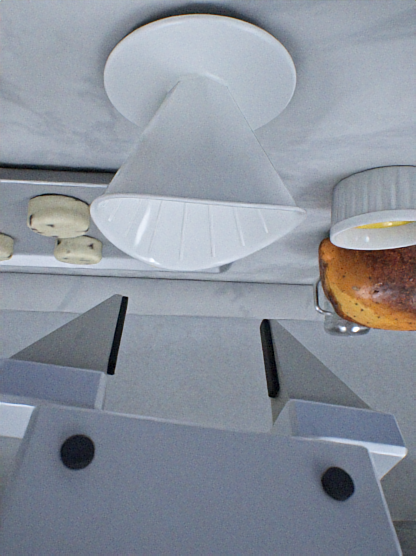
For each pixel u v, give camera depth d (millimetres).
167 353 830
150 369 822
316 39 213
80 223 422
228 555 69
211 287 834
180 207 268
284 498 78
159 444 81
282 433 108
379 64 230
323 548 73
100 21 204
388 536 77
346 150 322
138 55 210
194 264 280
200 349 839
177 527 71
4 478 760
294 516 76
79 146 324
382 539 76
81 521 69
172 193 169
